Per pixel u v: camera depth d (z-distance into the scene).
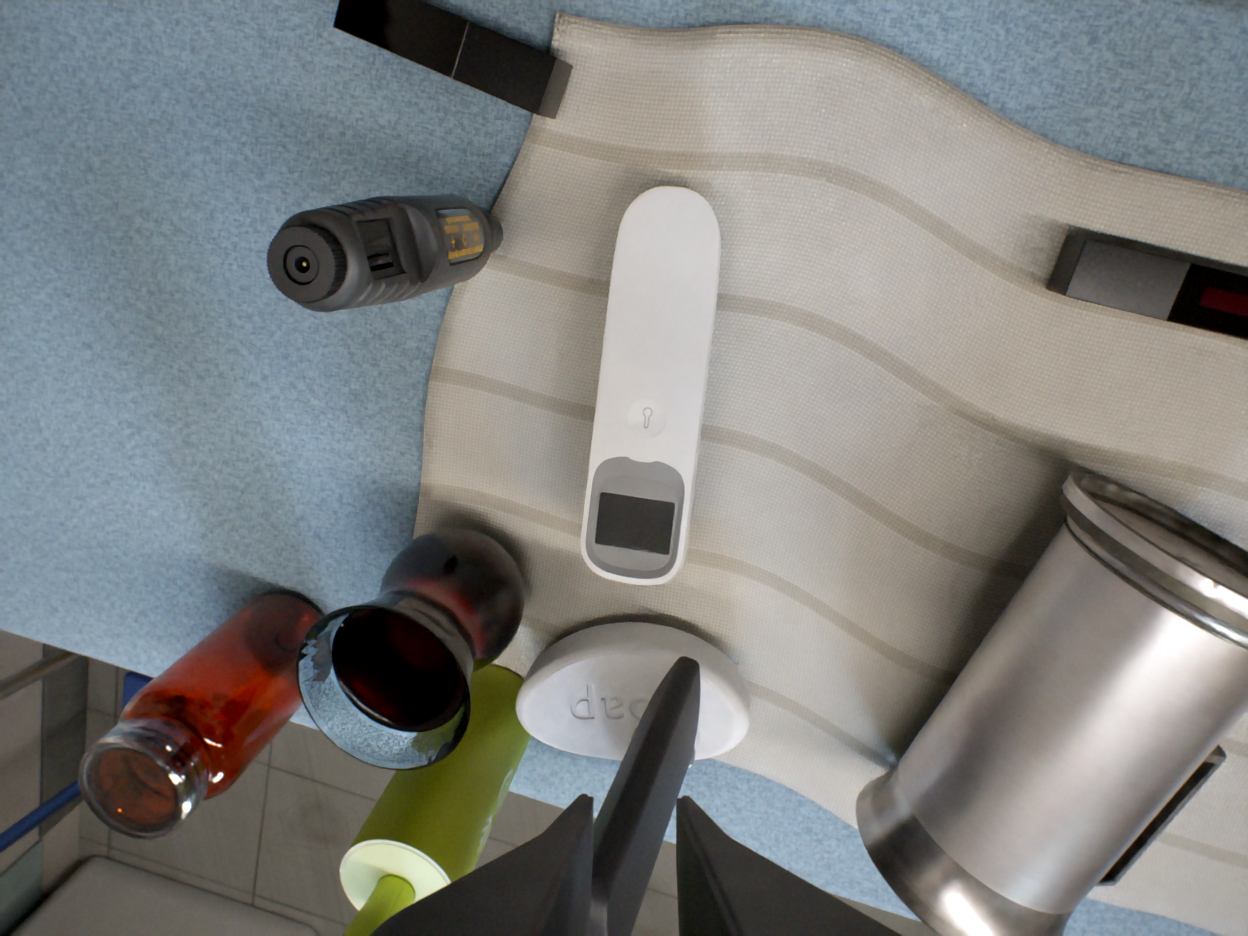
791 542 0.349
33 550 0.412
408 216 0.241
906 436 0.329
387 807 0.310
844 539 0.345
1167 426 0.312
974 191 0.300
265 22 0.323
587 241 0.327
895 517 0.339
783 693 0.369
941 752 0.306
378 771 1.530
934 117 0.295
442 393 0.352
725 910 0.111
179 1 0.326
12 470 0.400
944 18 0.288
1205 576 0.244
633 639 0.349
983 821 0.290
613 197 0.321
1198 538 0.313
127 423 0.383
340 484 0.375
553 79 0.292
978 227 0.304
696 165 0.312
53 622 0.423
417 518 0.371
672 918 1.522
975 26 0.287
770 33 0.295
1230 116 0.283
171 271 0.359
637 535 0.309
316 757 1.543
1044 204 0.298
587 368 0.341
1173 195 0.290
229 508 0.388
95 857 1.691
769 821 0.390
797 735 0.373
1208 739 0.267
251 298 0.356
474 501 0.366
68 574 0.413
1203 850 0.360
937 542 0.339
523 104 0.294
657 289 0.299
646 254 0.298
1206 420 0.309
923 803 0.307
